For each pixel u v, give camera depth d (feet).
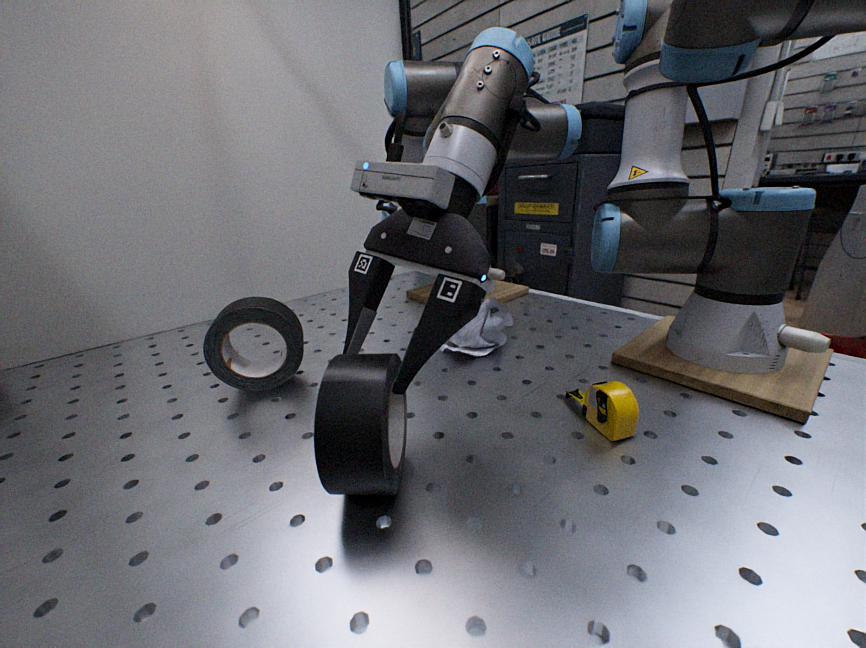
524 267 5.016
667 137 1.368
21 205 1.878
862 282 5.874
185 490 1.110
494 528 0.933
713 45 0.835
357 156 2.969
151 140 2.138
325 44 2.603
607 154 4.242
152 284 2.317
